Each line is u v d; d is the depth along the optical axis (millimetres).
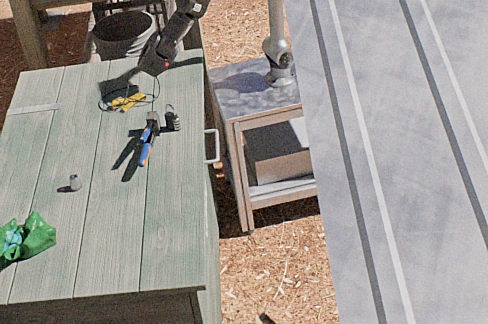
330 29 615
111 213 2170
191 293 1951
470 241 460
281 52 2631
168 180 2241
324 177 513
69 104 2644
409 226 475
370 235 471
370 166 510
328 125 546
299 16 638
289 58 2638
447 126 524
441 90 547
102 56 3209
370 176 503
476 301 432
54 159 2412
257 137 2876
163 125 2458
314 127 547
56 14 4510
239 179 2726
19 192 2312
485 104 535
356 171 508
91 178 2317
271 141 2844
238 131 2631
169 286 1921
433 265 453
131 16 3333
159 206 2160
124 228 2113
